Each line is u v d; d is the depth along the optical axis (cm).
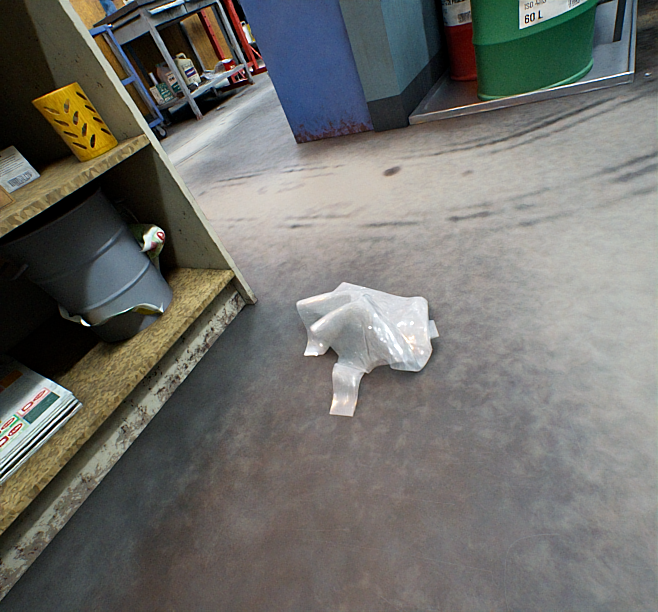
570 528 45.8
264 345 89.4
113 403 73.9
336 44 154.2
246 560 55.7
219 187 187.3
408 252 96.7
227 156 225.1
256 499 62.1
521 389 60.4
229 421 76.1
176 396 86.9
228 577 54.9
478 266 84.3
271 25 160.3
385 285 90.3
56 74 74.2
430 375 68.1
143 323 88.6
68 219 72.5
